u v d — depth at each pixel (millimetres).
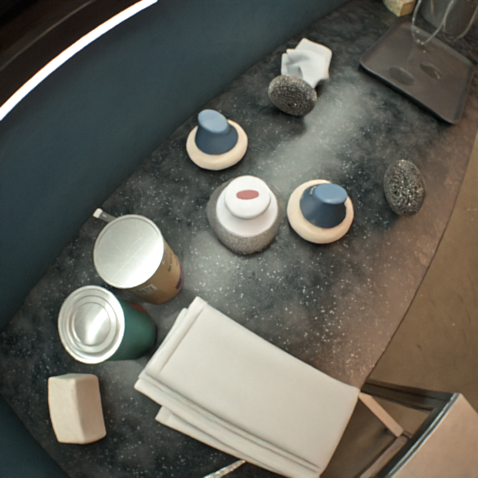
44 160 290
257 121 475
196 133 405
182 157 452
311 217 369
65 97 263
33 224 329
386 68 530
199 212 421
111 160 393
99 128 336
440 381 1127
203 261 398
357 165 447
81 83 269
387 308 374
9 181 261
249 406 282
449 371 1140
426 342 1194
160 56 337
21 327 363
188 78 413
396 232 410
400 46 566
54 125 274
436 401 464
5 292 336
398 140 467
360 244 404
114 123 353
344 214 369
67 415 266
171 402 287
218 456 314
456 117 479
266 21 457
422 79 525
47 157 292
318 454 277
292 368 309
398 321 368
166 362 279
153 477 301
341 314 373
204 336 301
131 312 298
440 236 408
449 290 1272
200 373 285
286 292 384
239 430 281
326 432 292
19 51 101
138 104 367
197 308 308
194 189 433
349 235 409
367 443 1053
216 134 385
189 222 416
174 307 378
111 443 315
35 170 287
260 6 412
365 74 525
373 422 1085
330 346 360
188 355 291
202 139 397
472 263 1315
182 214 420
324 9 582
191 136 427
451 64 558
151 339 352
